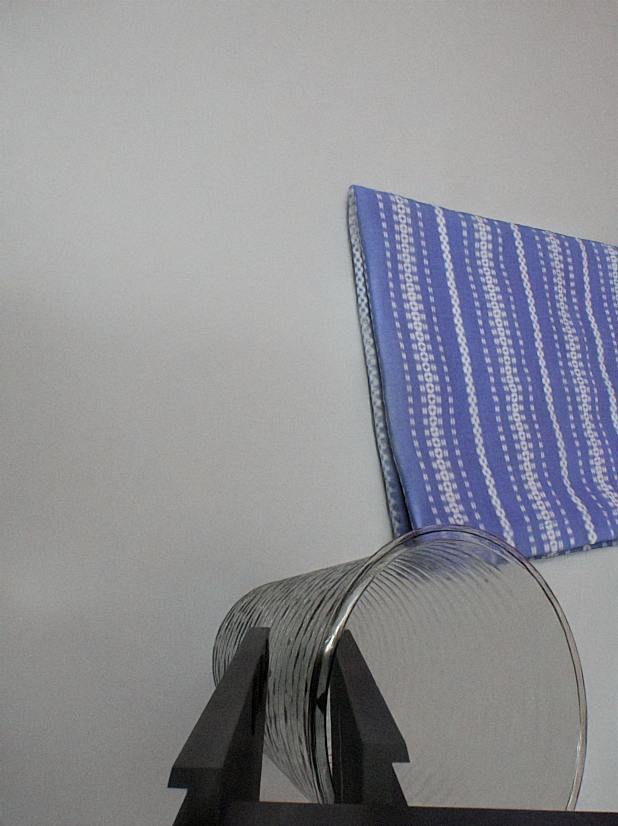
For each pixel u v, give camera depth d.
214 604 0.189
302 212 0.245
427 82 0.306
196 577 0.188
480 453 0.248
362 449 0.231
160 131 0.221
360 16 0.293
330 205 0.253
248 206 0.232
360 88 0.280
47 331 0.184
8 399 0.174
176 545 0.187
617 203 0.371
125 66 0.220
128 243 0.204
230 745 0.059
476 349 0.260
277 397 0.218
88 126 0.207
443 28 0.324
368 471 0.230
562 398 0.281
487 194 0.308
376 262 0.240
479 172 0.309
